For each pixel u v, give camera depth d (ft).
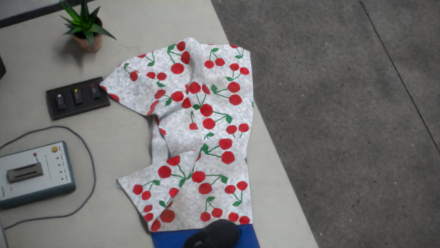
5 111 6.968
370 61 10.135
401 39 10.268
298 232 6.528
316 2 10.494
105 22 7.341
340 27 10.339
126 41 7.259
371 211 9.320
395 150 9.636
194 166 6.752
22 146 6.833
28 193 6.550
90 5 7.416
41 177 6.607
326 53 10.181
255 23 10.361
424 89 9.974
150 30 7.307
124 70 7.106
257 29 10.324
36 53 7.206
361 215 9.299
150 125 6.917
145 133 6.886
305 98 9.919
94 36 7.074
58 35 7.283
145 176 6.675
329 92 9.954
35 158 6.676
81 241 6.492
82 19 7.064
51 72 7.127
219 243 6.355
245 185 6.678
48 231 6.526
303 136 9.708
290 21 10.374
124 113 6.963
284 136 9.707
